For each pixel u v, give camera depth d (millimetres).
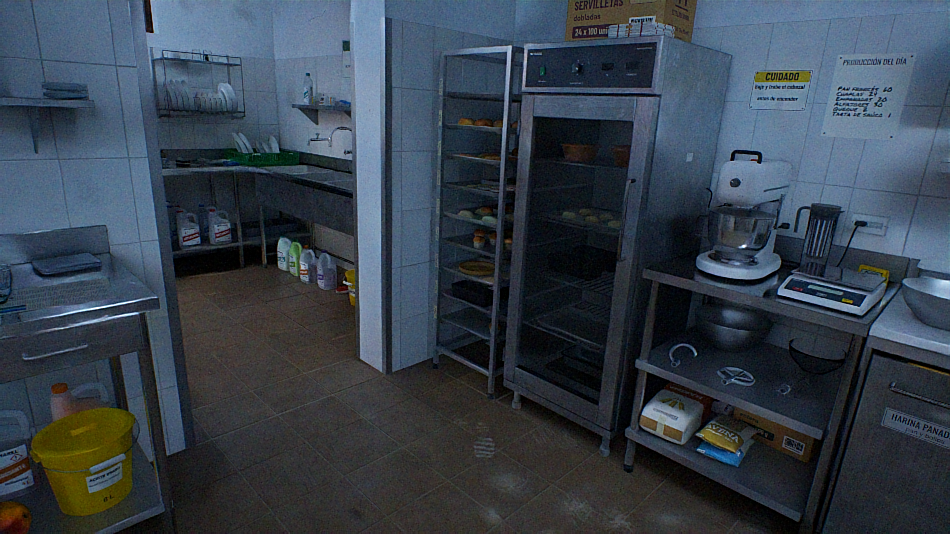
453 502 2024
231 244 4605
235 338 3331
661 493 2125
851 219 2032
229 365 2986
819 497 1722
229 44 4826
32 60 1625
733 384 1943
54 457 1504
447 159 2710
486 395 2805
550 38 2885
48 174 1717
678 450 2074
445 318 2993
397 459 2257
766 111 2197
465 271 2821
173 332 2107
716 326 2149
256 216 5374
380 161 2660
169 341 2105
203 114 4807
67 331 1337
